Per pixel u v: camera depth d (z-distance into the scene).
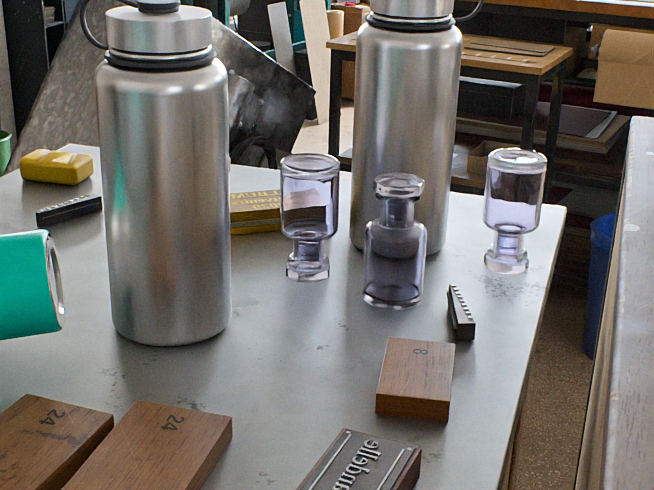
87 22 2.538
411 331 0.713
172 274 0.656
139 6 0.618
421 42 0.762
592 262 2.423
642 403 0.441
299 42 4.645
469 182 2.400
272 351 0.680
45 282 0.620
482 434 0.589
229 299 0.705
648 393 0.449
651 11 2.347
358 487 0.501
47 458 0.528
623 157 2.742
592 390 0.936
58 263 0.680
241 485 0.535
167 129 0.615
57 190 0.986
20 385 0.629
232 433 0.576
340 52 2.448
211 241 0.663
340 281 0.794
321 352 0.680
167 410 0.576
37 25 3.789
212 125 0.633
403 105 0.781
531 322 0.732
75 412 0.572
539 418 2.230
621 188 0.936
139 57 0.607
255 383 0.638
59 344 0.682
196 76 0.614
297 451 0.567
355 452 0.530
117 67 0.615
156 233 0.643
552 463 2.065
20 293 0.618
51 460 0.527
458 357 0.678
